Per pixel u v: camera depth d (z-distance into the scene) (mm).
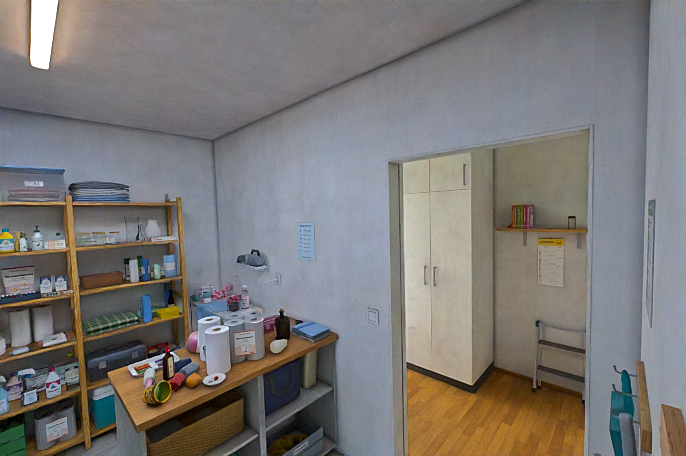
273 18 1294
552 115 1202
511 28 1283
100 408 2377
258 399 1712
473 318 2796
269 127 2562
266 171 2633
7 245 2013
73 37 1385
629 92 1048
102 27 1320
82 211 2530
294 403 1994
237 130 2939
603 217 1115
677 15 429
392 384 1823
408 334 3250
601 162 1109
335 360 2166
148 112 2391
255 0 1182
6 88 1889
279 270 2586
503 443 2237
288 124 2379
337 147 2027
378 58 1658
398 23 1354
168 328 3025
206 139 3269
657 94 687
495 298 3209
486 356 3084
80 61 1595
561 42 1169
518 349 3085
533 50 1233
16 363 2268
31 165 2309
